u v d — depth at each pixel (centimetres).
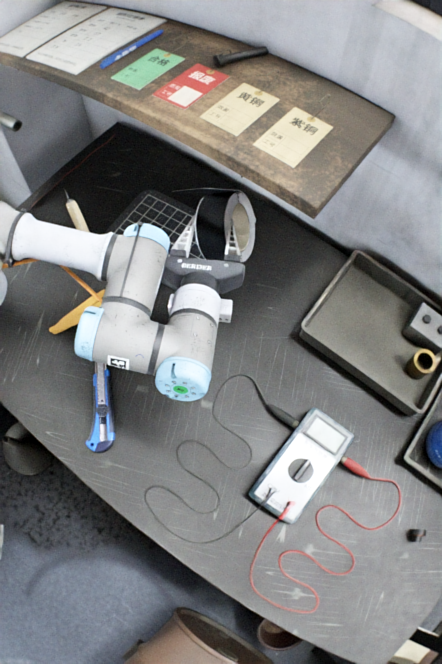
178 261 62.2
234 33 61.8
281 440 75.4
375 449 74.7
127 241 54.8
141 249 54.5
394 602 64.0
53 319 83.0
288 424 74.4
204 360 51.8
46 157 111.1
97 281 86.1
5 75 79.6
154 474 73.0
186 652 96.8
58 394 77.8
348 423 76.5
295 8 50.6
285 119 54.7
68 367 79.6
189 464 73.8
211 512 70.5
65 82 59.9
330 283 86.5
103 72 59.1
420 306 79.8
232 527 69.9
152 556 138.7
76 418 76.3
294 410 77.3
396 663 91.0
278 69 59.4
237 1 55.0
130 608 131.1
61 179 95.4
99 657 122.1
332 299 84.9
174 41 62.3
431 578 65.3
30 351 80.6
